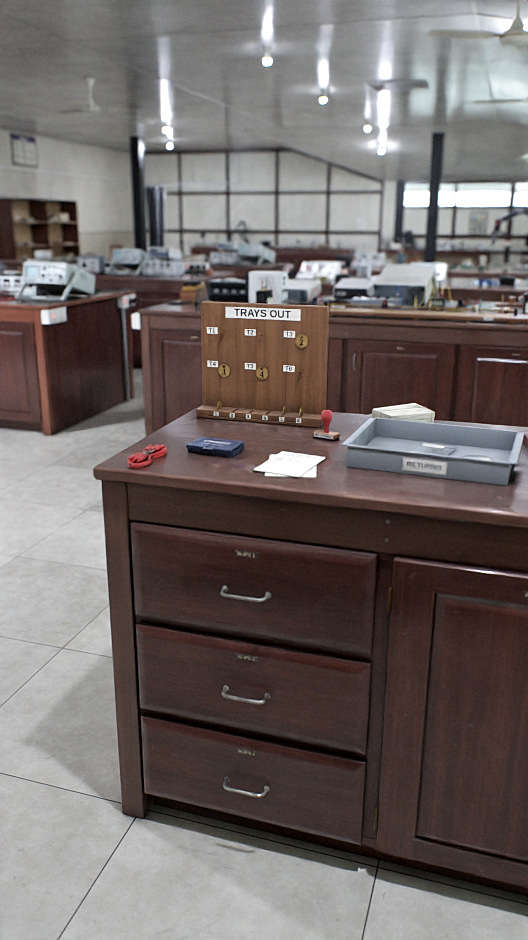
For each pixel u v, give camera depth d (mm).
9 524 3707
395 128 13167
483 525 1408
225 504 1560
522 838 1557
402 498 1435
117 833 1840
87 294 5542
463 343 4228
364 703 1585
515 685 1464
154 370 4839
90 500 4031
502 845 1576
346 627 1541
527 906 1649
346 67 8121
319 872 1733
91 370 5668
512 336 4140
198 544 1591
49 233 15118
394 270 5108
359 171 15978
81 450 4908
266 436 1845
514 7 5605
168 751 1779
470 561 1436
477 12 5953
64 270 5189
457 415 4339
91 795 1961
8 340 5115
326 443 1789
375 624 1543
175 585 1638
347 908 1642
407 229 16697
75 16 6147
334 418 2017
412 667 1522
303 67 8132
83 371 5560
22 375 5161
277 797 1721
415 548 1462
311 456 1675
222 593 1574
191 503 1584
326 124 12875
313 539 1522
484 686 1485
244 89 9504
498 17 5955
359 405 4499
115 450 4911
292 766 1683
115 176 17399
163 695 1736
